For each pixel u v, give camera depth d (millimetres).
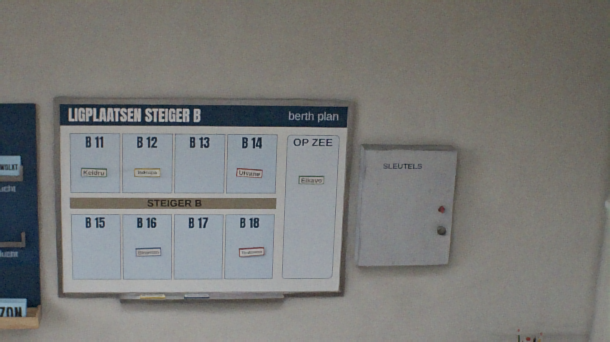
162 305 3945
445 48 3822
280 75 3770
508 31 3836
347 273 4007
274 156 3831
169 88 3730
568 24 3858
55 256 3839
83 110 3694
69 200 3774
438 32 3803
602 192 4060
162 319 3960
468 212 4006
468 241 4038
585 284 4158
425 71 3836
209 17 3681
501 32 3833
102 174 3753
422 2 3766
